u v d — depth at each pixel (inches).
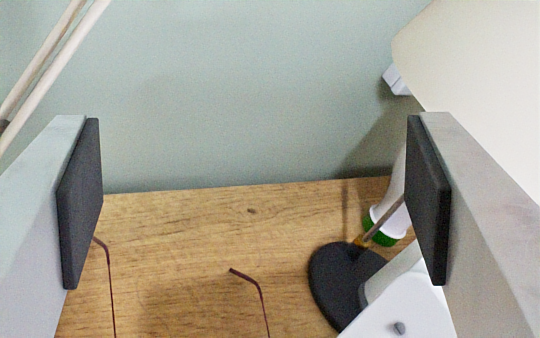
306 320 35.28
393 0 35.89
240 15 32.01
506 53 9.75
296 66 35.94
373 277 36.72
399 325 20.06
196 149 36.75
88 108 31.64
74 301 30.25
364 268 38.24
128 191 36.55
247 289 34.76
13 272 4.90
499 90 9.68
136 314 31.23
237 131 37.25
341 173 44.36
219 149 37.57
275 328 34.16
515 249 5.01
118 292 31.46
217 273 34.50
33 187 5.83
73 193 6.12
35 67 22.83
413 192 6.92
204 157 37.45
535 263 4.86
